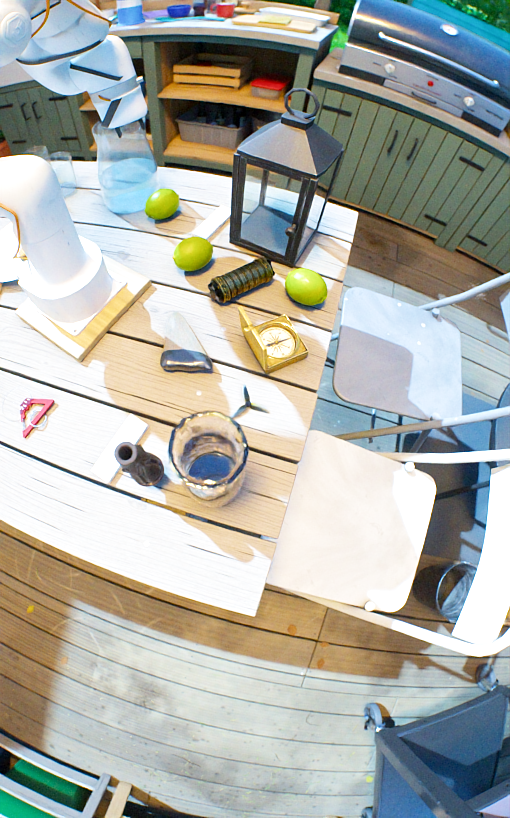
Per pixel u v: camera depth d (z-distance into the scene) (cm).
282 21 80.7
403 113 103.0
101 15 19.5
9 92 106.0
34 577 105.4
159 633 105.7
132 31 79.6
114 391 51.1
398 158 125.9
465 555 122.3
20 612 100.8
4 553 106.1
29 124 131.6
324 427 131.4
